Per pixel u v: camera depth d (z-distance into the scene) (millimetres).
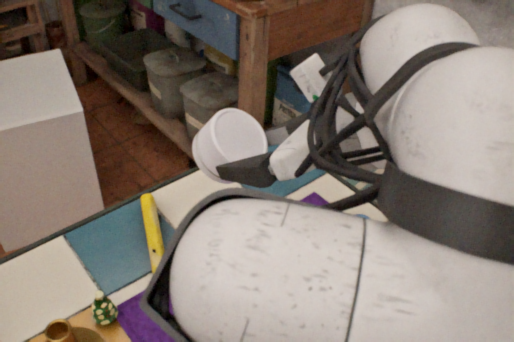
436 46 253
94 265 749
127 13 2671
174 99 1838
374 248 201
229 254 203
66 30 2344
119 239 793
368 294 189
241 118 573
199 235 215
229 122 559
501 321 178
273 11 1199
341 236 205
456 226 177
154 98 1912
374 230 211
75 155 1562
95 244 783
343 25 1418
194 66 1811
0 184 1492
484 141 175
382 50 306
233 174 518
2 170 1467
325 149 315
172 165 2069
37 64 1686
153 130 2261
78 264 749
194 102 1629
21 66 1673
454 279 179
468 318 179
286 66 1746
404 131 206
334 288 192
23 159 1480
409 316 185
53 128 1468
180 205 861
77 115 1481
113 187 1948
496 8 1172
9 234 1621
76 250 771
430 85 196
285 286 194
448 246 178
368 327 187
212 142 536
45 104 1485
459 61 191
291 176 467
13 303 686
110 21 2192
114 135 2220
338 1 1346
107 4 2272
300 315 192
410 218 191
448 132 183
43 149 1494
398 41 297
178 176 920
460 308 179
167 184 906
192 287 206
